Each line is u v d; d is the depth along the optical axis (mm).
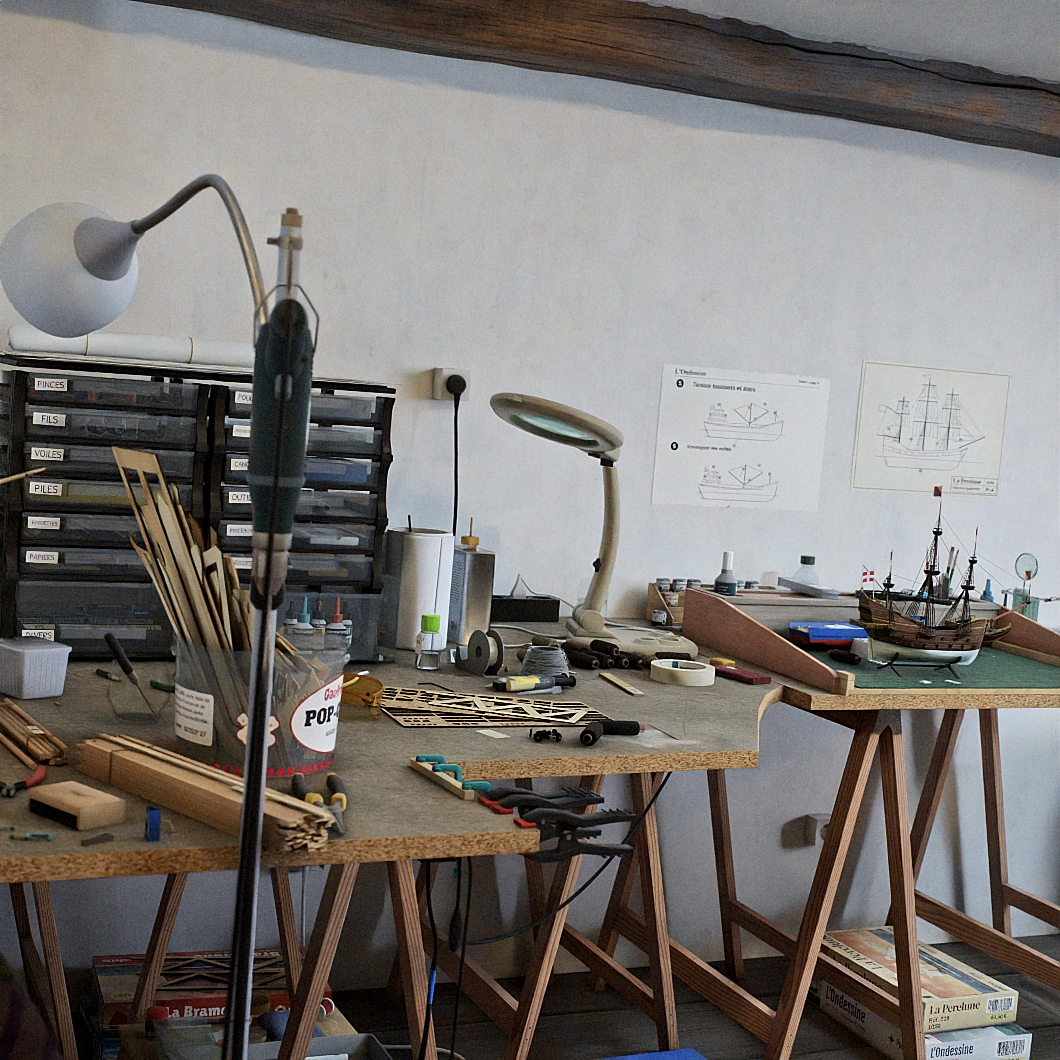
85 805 1672
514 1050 2831
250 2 2879
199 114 3051
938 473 3817
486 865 3469
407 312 3257
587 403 3438
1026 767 4027
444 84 3233
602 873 3584
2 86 2909
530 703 2473
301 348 1458
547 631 3226
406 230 3237
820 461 3683
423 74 3213
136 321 3049
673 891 3662
